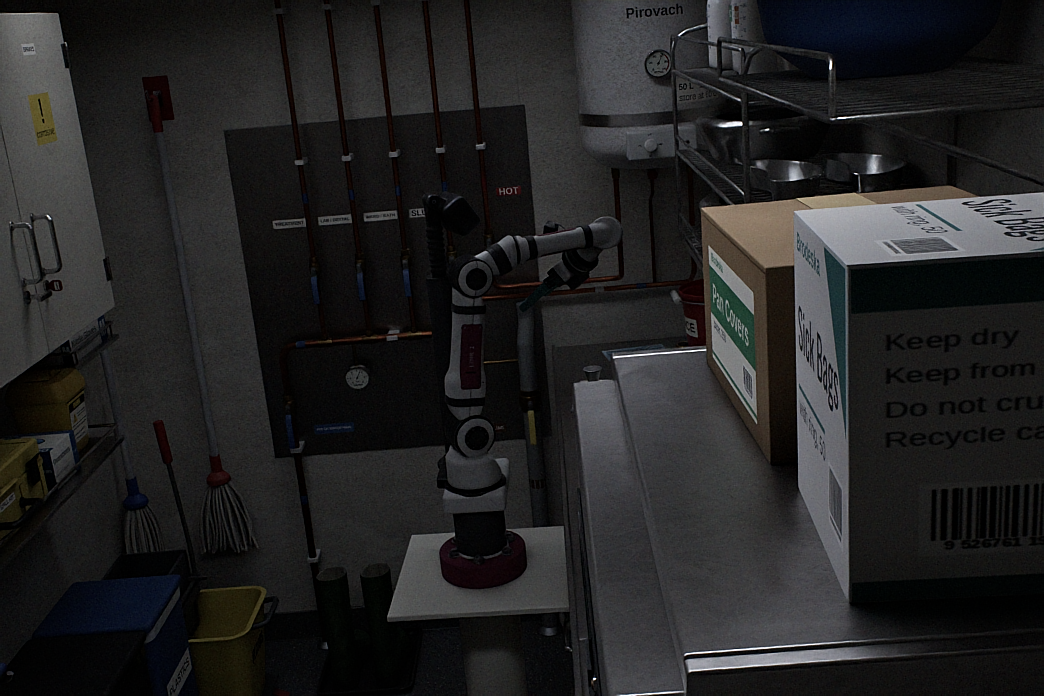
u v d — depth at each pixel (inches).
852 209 24.83
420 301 129.76
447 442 89.25
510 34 121.49
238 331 130.98
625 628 23.33
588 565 32.63
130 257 128.51
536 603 82.77
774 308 27.51
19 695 93.26
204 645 116.48
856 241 21.77
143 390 133.06
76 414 103.15
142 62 122.38
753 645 20.90
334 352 131.52
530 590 84.69
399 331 130.58
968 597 21.82
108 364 124.17
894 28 49.82
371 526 138.00
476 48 121.91
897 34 49.97
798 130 80.80
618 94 109.08
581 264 86.66
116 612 105.47
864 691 20.32
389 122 121.87
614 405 36.22
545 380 132.46
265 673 135.38
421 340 131.09
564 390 115.88
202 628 127.05
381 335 128.77
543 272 128.93
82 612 106.03
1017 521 21.28
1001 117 57.79
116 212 127.04
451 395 83.44
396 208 126.71
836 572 22.93
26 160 88.42
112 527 127.70
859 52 51.09
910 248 20.84
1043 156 53.32
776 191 68.33
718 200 91.54
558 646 135.59
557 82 122.91
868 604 21.93
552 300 129.87
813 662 20.23
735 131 83.55
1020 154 55.86
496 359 131.74
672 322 130.59
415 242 127.81
